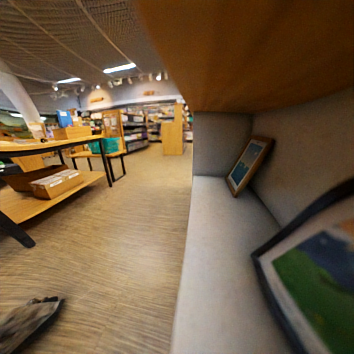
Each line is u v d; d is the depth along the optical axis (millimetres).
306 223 179
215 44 90
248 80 164
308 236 167
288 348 144
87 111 6269
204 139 659
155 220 1073
